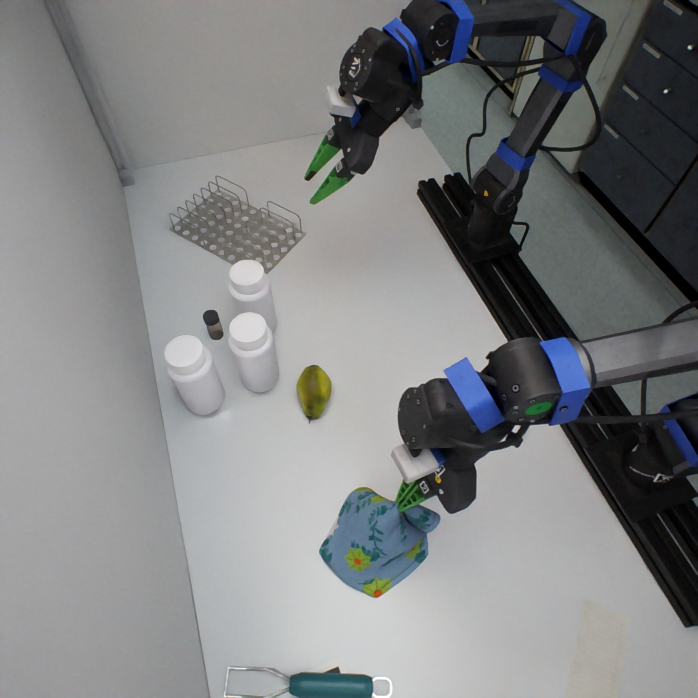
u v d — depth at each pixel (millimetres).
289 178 1248
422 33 620
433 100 2859
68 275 589
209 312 945
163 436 863
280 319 1018
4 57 582
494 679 698
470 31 641
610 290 2136
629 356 439
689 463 673
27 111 612
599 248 2267
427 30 613
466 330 1013
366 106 700
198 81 1139
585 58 772
